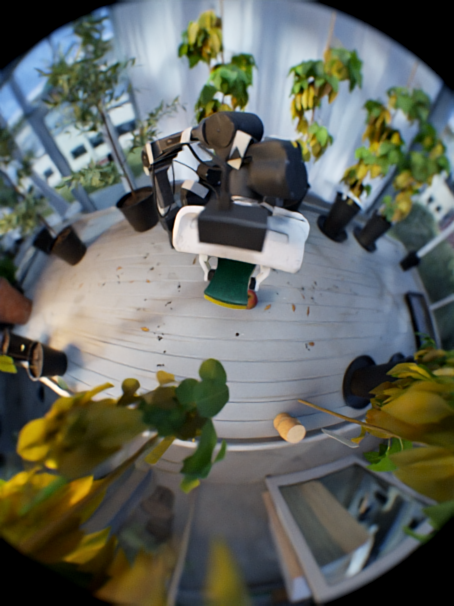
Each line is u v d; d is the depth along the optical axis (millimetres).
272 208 483
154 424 105
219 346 471
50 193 931
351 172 327
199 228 133
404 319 448
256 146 104
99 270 614
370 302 500
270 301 520
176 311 517
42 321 520
